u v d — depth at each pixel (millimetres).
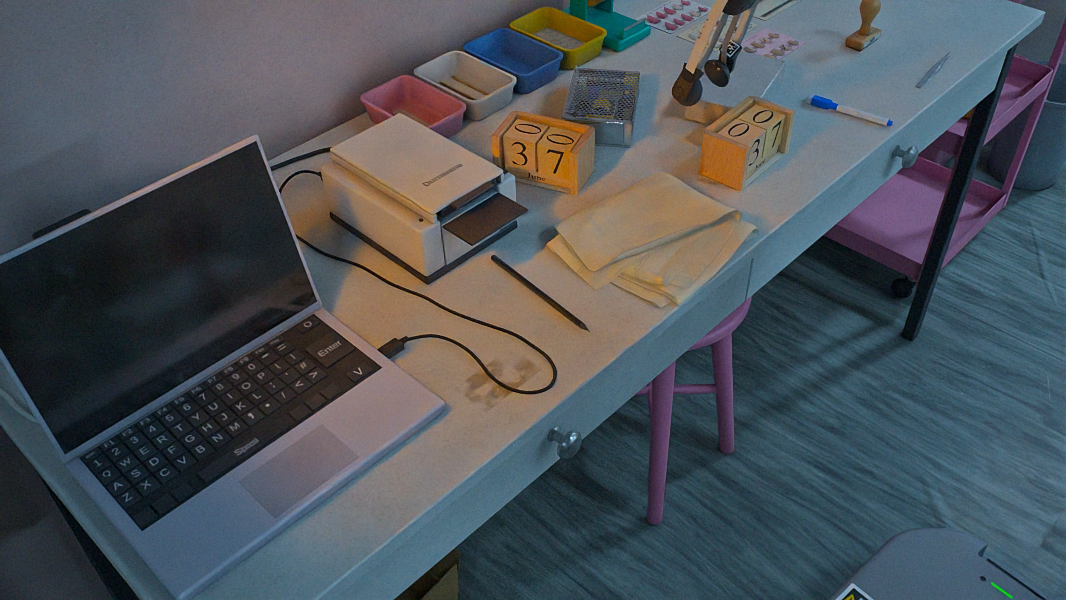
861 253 2216
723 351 1683
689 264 1126
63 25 1054
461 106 1350
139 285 920
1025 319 2147
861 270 2283
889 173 1480
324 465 910
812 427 1930
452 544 1008
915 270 2131
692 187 1258
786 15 1616
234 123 1274
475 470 924
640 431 1932
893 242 2242
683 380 2033
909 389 2000
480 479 937
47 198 1133
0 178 1081
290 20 1263
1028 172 2466
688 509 1791
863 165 1311
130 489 892
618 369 1104
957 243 2163
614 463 1874
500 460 949
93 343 903
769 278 1317
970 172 1804
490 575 1697
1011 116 1996
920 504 1788
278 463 913
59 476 929
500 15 1547
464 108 1340
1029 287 2226
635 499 1810
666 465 1691
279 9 1243
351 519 885
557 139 1237
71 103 1101
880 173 1449
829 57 1506
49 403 889
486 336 1059
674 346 1189
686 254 1138
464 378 1013
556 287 1117
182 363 972
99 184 1173
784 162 1296
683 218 1180
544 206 1234
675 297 1087
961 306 2183
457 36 1499
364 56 1382
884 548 1537
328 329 1048
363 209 1139
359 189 1130
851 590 1482
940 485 1819
